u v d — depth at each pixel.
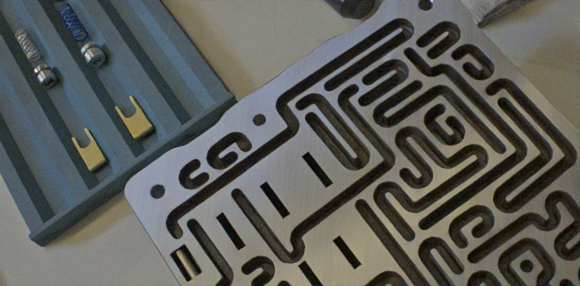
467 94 0.361
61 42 0.472
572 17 0.436
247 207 0.355
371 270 0.327
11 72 0.470
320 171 0.360
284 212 0.376
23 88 0.464
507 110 0.354
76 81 0.459
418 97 0.356
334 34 0.457
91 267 0.424
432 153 0.350
